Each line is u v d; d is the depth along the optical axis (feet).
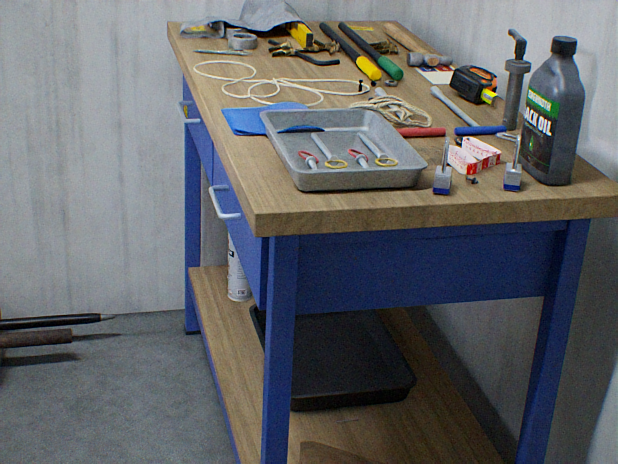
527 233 5.327
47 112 8.390
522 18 6.685
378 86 6.642
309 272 5.109
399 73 6.760
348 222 4.757
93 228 8.948
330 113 5.694
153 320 9.305
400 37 7.663
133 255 9.159
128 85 8.455
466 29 7.623
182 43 7.427
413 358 7.584
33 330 9.032
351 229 4.777
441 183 4.907
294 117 5.650
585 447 6.160
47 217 8.798
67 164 8.630
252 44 7.346
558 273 5.373
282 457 5.453
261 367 7.361
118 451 7.496
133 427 7.778
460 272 5.334
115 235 9.029
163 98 8.578
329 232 4.756
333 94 6.421
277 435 5.378
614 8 5.566
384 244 5.143
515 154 4.960
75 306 9.245
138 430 7.746
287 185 4.951
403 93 6.522
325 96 6.372
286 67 6.961
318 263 5.099
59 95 8.352
